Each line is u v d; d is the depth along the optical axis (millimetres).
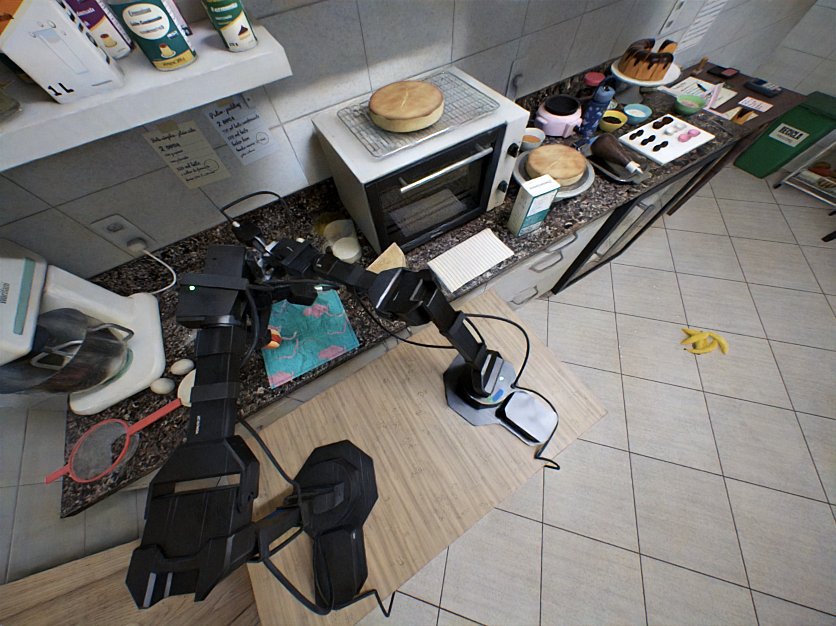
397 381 745
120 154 632
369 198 622
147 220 761
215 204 820
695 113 1137
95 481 628
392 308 436
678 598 1094
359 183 610
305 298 451
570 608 1101
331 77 727
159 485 276
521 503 1273
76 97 403
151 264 850
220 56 447
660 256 1868
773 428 1348
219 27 425
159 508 260
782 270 1755
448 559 1196
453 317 467
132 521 1156
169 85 417
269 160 804
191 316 315
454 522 591
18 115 393
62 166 600
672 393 1453
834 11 1716
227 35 432
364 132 657
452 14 760
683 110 1114
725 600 1083
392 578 555
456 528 586
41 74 374
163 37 403
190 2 522
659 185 1012
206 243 889
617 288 1774
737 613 1064
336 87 750
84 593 593
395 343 957
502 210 948
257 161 789
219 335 318
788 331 1568
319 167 897
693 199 2094
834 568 1105
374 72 770
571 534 1208
